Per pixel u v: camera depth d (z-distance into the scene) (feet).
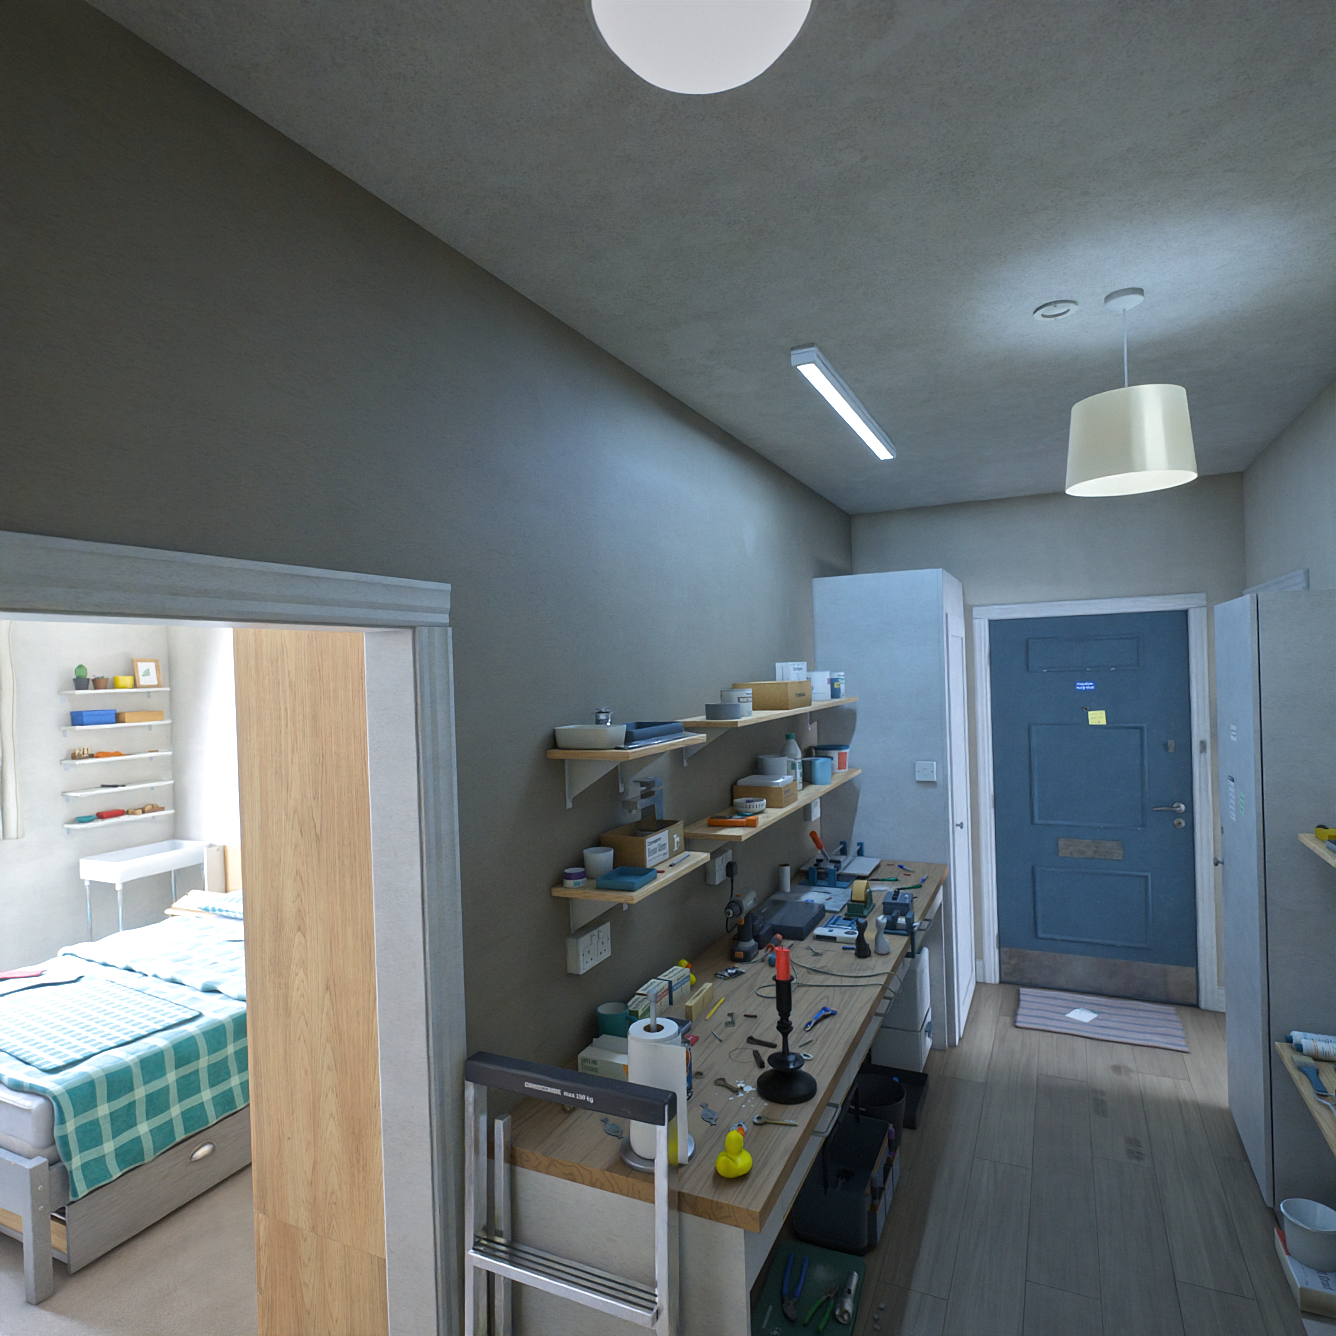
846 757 12.402
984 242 5.610
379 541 4.789
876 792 12.799
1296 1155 8.088
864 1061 12.031
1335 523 8.784
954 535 14.936
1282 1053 7.788
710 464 9.415
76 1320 7.593
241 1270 8.169
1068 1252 8.040
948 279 6.138
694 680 8.840
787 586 11.957
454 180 4.711
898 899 9.951
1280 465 10.864
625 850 6.722
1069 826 14.229
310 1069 6.309
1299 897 8.035
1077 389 8.769
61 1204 8.034
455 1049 5.190
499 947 5.695
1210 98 4.226
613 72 3.903
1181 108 4.296
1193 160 4.754
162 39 3.613
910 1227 8.469
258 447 4.078
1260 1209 8.566
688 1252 4.785
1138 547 13.697
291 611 4.187
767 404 8.927
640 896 6.061
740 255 5.677
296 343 4.300
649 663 7.885
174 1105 9.015
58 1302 7.823
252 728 6.508
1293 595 8.005
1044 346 7.524
